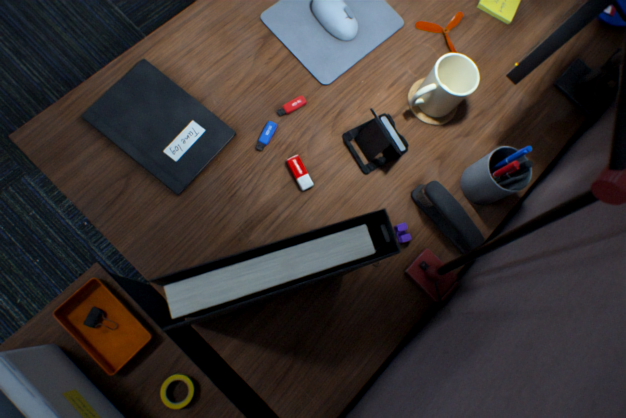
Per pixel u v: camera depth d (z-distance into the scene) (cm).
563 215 45.0
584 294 46.1
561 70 93.4
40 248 138.3
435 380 57.6
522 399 40.8
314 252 47.9
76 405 64.2
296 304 73.6
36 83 150.4
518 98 90.1
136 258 71.5
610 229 52.3
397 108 85.3
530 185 85.7
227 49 82.7
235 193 76.5
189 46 81.7
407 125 84.7
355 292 75.6
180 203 74.6
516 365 45.8
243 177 77.4
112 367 77.7
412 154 83.4
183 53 81.1
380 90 85.6
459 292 76.1
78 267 138.7
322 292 74.7
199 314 59.1
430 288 76.3
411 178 82.2
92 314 77.7
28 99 148.7
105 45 157.3
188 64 80.8
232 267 46.2
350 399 71.4
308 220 77.3
